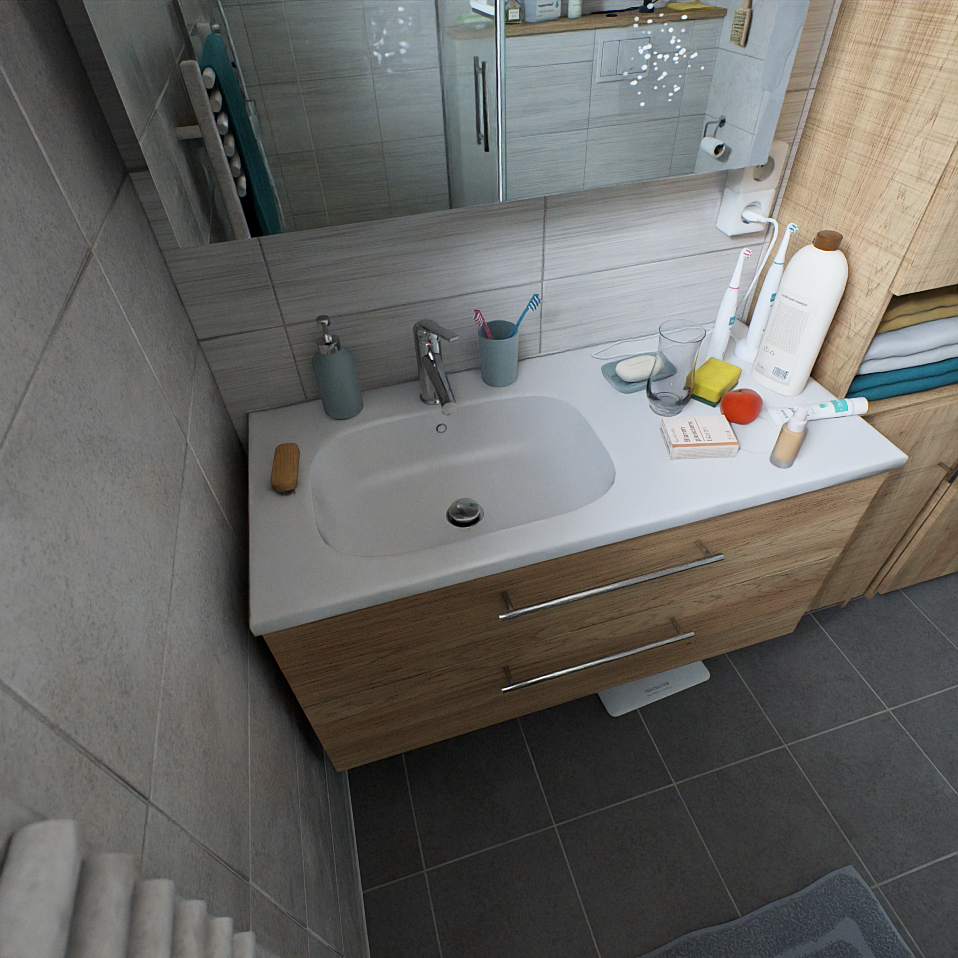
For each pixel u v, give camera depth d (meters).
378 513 1.033
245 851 0.642
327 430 1.023
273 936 0.668
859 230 0.950
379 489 1.072
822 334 0.959
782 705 1.521
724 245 1.122
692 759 1.434
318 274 0.942
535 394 1.079
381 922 1.225
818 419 0.997
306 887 0.854
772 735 1.468
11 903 0.183
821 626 1.681
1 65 0.495
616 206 1.009
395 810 1.377
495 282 1.039
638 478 0.911
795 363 0.997
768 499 0.896
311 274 0.939
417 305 1.025
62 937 0.185
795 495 0.932
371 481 1.076
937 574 1.704
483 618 0.912
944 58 0.773
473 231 0.967
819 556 1.095
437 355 0.995
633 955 1.173
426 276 0.995
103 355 0.567
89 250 0.598
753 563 1.041
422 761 1.453
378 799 1.395
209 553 0.759
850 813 1.338
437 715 1.083
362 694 0.959
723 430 0.944
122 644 0.473
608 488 0.956
